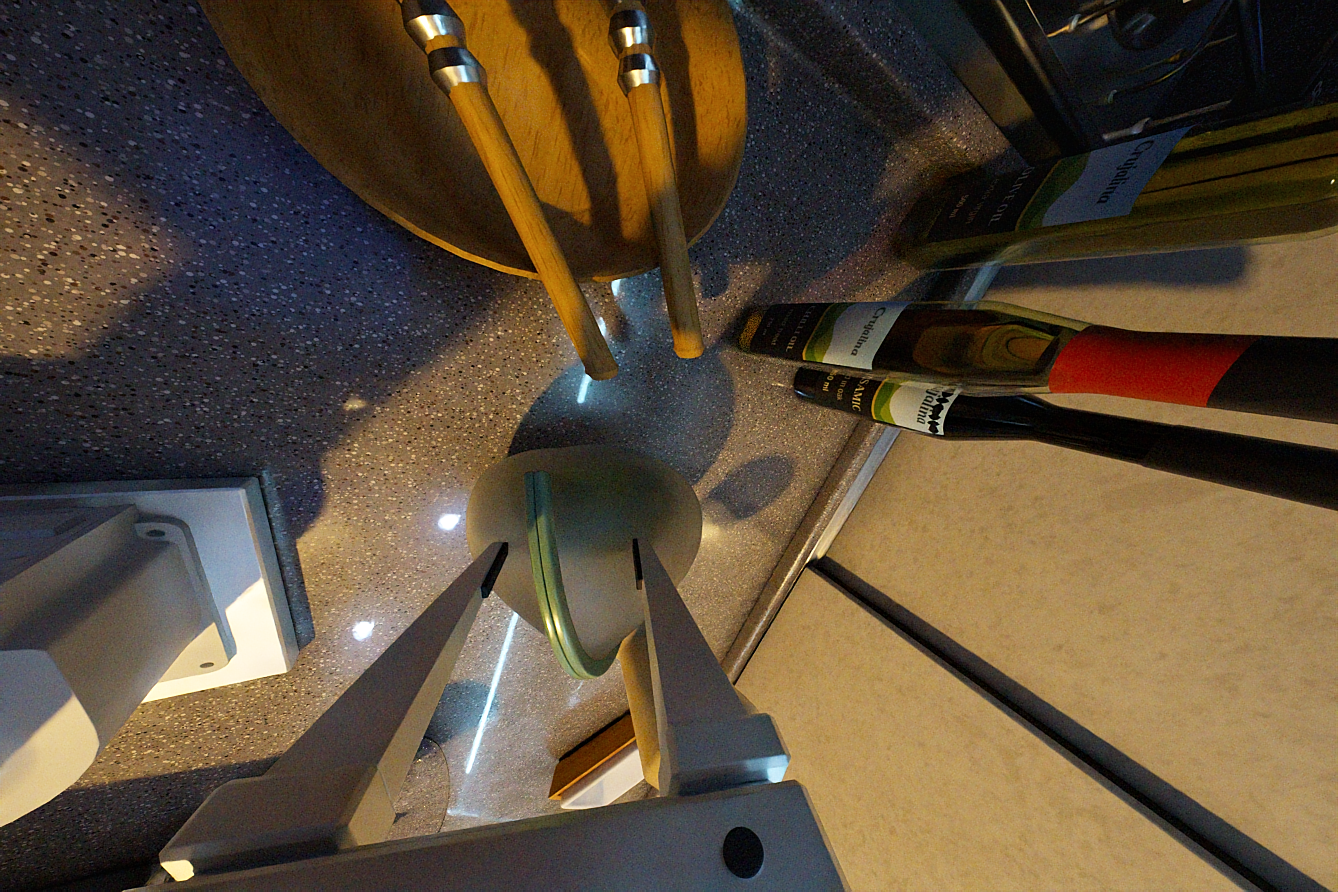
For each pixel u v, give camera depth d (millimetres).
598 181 200
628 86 142
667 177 158
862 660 376
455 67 117
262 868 55
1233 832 214
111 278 149
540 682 373
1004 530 318
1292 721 205
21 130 127
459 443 235
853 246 295
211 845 60
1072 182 220
